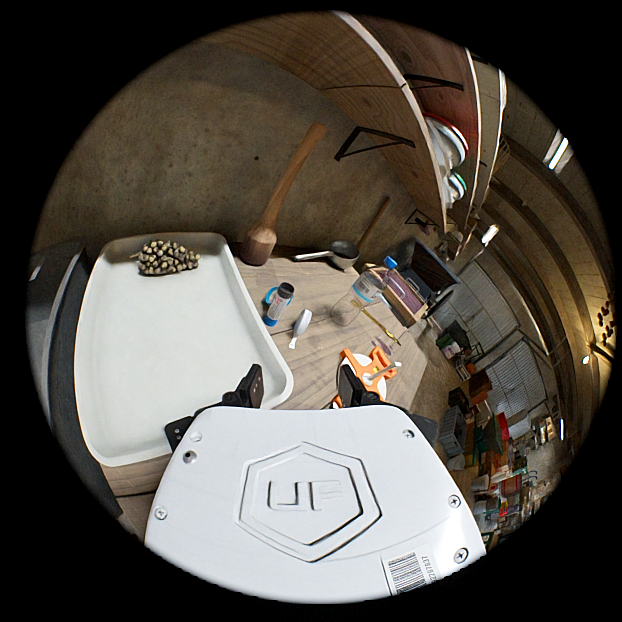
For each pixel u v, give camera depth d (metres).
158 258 0.212
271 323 0.300
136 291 0.172
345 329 0.421
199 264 0.296
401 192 0.650
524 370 2.103
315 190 0.445
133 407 0.089
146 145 0.083
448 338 2.827
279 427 0.052
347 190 0.505
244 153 0.244
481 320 3.213
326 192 0.472
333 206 0.541
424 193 0.498
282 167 0.327
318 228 0.598
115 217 0.131
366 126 0.263
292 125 0.232
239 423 0.050
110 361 0.092
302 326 0.297
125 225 0.166
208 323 0.234
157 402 0.117
